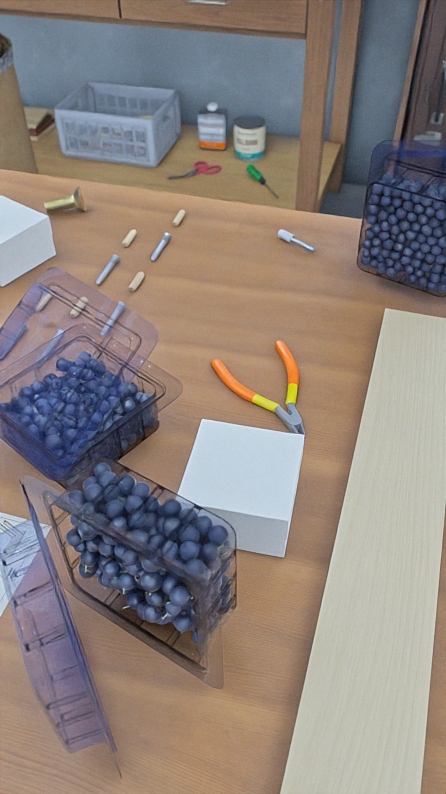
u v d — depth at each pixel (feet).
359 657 1.414
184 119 8.673
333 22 5.526
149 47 8.167
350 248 2.604
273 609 1.556
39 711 1.405
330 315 2.315
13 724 1.387
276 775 1.312
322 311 2.332
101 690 1.433
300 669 1.457
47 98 9.046
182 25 5.851
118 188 2.968
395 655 1.416
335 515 1.736
